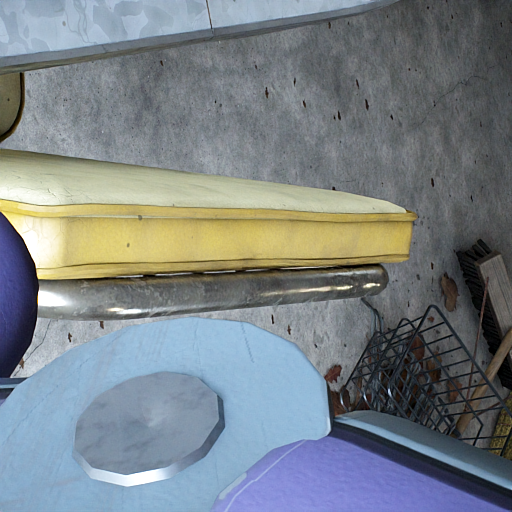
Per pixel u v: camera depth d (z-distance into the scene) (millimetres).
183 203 641
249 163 2199
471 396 2750
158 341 68
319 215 743
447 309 2853
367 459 57
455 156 2937
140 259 610
